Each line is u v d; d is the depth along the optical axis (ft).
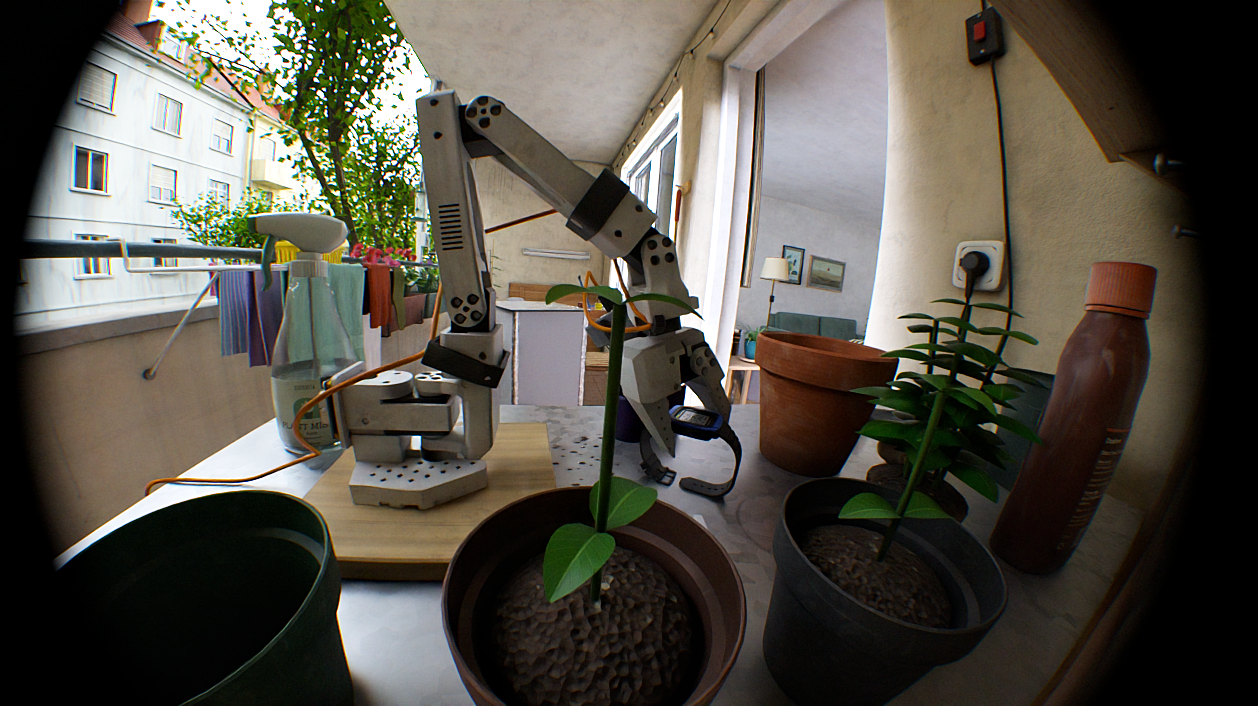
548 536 0.409
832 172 9.982
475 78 6.540
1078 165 0.813
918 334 1.716
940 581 0.327
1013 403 0.796
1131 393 0.341
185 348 1.652
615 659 0.243
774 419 0.974
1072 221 0.879
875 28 3.686
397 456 0.665
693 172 5.090
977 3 1.034
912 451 0.493
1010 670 0.283
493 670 0.284
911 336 1.764
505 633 0.263
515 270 12.693
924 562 0.364
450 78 6.462
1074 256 0.887
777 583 0.383
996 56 1.028
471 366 0.616
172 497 0.470
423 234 7.107
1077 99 0.477
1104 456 0.369
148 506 0.419
